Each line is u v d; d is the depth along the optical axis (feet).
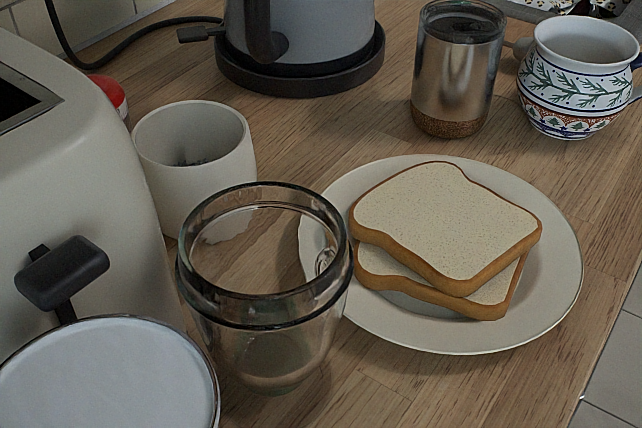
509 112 2.083
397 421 1.294
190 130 1.734
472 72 1.803
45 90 1.009
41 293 0.835
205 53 2.345
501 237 1.501
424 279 1.458
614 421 4.581
